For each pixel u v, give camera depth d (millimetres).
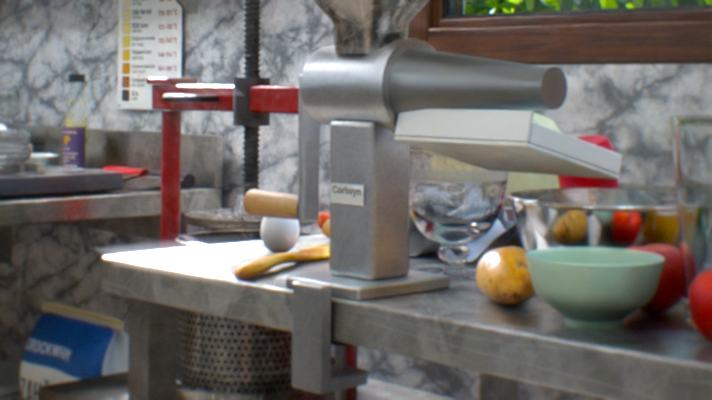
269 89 1947
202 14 2497
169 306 1475
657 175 1772
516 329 1050
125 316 2666
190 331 1924
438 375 2052
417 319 1123
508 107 1120
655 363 953
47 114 2892
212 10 2475
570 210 1212
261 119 1983
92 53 2767
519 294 1116
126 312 2664
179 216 2149
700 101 1726
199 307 1341
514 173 1625
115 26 2706
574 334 1030
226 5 2445
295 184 2299
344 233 1241
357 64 1225
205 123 2485
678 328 1057
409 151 1253
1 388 2631
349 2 1214
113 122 2707
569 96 1879
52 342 2449
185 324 1935
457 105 1150
